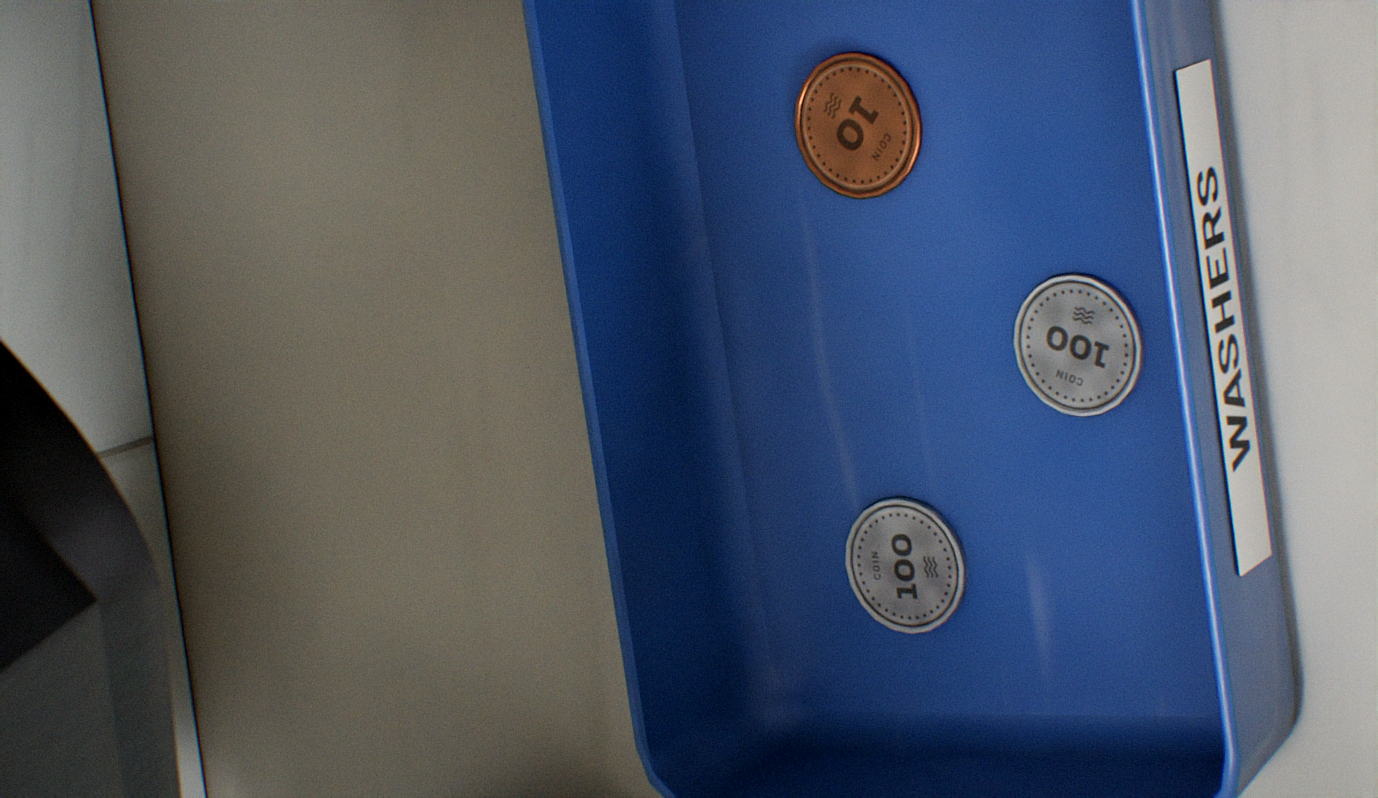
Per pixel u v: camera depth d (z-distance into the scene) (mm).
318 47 640
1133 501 563
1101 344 559
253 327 662
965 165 567
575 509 629
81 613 57
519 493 636
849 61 574
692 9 590
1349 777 557
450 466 643
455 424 640
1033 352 566
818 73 577
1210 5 543
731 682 608
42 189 655
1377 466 543
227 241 661
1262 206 545
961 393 576
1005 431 573
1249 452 540
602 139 585
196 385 673
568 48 579
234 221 659
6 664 56
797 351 592
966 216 569
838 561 596
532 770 647
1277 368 549
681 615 599
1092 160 555
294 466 664
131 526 60
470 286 632
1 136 647
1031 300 564
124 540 60
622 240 589
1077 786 561
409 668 658
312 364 656
